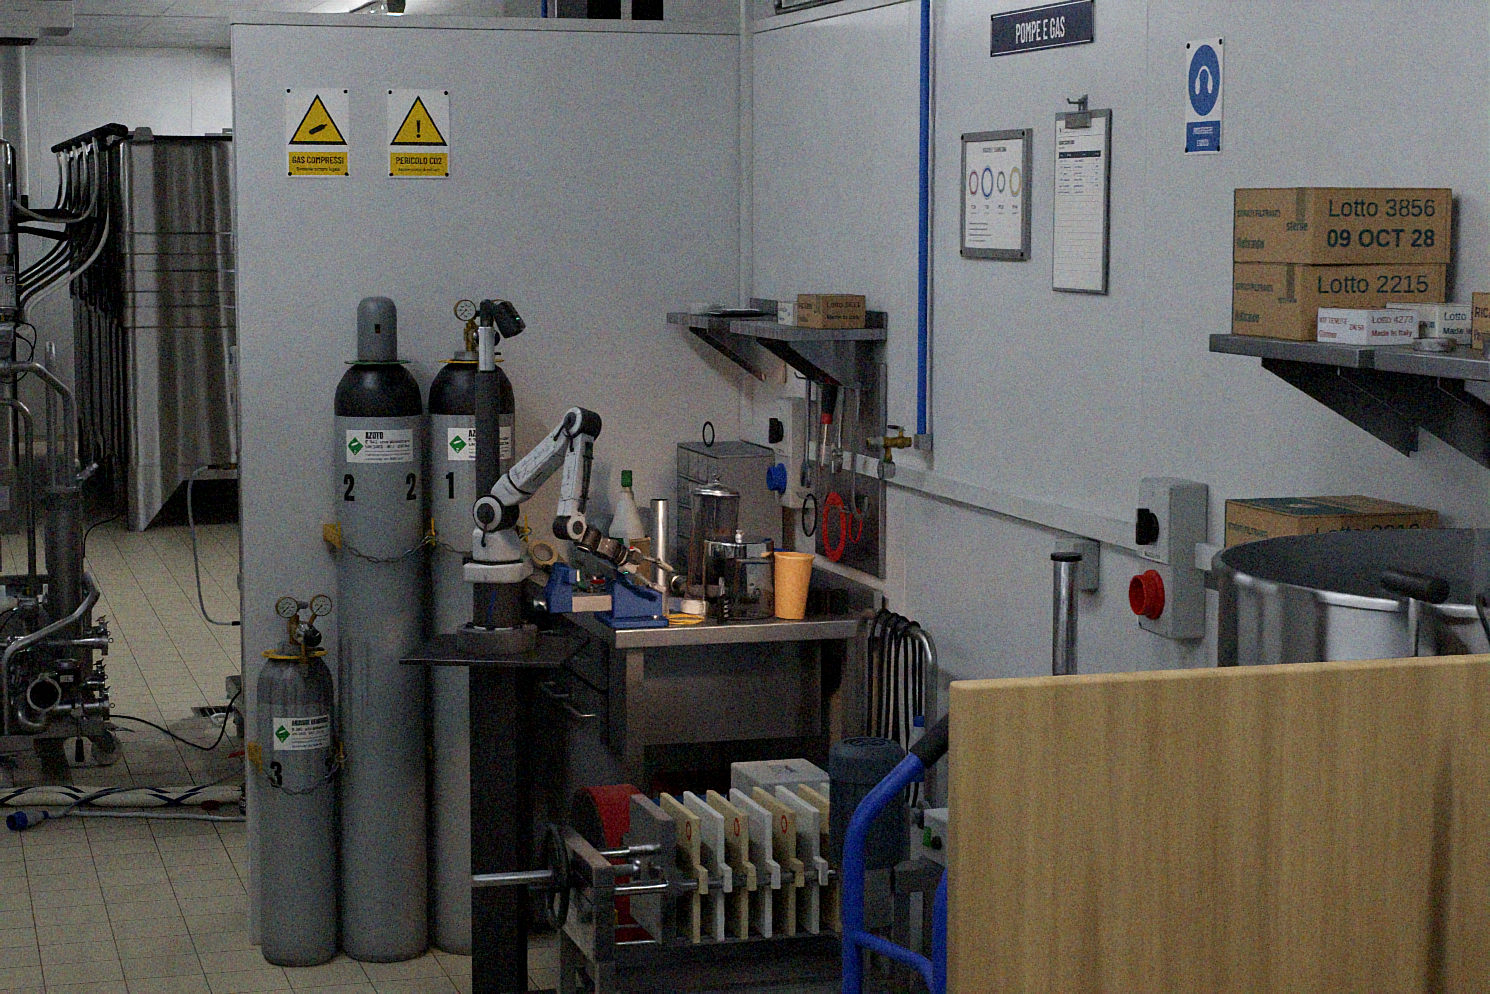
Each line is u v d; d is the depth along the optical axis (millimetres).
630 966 4994
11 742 8257
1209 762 2069
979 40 5238
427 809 6663
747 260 6706
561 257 6620
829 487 6041
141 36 19405
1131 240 4607
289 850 6342
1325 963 2116
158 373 14949
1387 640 2465
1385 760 2113
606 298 6663
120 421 15222
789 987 4776
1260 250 3668
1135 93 4575
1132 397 4621
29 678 8812
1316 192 3536
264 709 6332
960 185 5356
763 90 6584
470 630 5686
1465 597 3009
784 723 6002
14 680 8323
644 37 6625
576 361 6657
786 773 5430
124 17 17493
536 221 6593
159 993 6167
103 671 8893
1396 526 3621
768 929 4810
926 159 5482
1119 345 4665
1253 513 3696
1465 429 3543
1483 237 3568
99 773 8574
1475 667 2128
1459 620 2425
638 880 4896
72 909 6906
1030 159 5008
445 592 6394
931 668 5310
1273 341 3585
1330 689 2093
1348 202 3553
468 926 6462
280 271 6427
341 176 6443
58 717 9113
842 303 5761
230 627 11579
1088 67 4755
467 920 6460
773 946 5072
